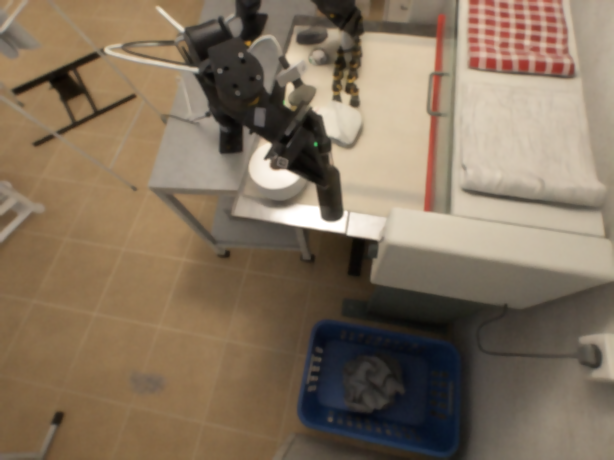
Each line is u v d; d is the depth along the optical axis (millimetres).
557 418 736
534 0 856
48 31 2451
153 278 1674
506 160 670
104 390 1479
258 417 1414
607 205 686
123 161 1964
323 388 1444
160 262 1706
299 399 1195
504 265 607
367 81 1031
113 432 1414
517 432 882
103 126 2075
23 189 1915
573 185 611
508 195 640
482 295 813
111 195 1876
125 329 1581
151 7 2512
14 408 1465
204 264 1693
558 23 817
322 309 1581
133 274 1687
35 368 1528
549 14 831
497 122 706
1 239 1714
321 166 514
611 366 559
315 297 1605
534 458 794
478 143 687
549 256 593
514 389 929
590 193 607
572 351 722
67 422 1435
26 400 1476
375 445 1358
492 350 1098
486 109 722
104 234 1781
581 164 657
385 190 878
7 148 2037
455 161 686
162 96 2154
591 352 588
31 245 1773
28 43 1440
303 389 1207
